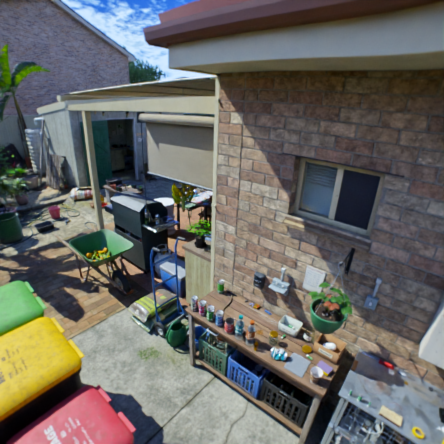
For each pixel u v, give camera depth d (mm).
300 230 1988
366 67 1302
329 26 1047
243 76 1886
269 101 1828
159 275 4151
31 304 1947
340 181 1780
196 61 1534
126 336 3039
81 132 6989
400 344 1734
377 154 1497
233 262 2542
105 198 7371
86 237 3921
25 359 1506
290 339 2117
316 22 1066
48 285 3787
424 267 1508
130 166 10522
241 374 2352
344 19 1006
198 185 2672
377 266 1694
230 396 2434
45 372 1445
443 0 825
